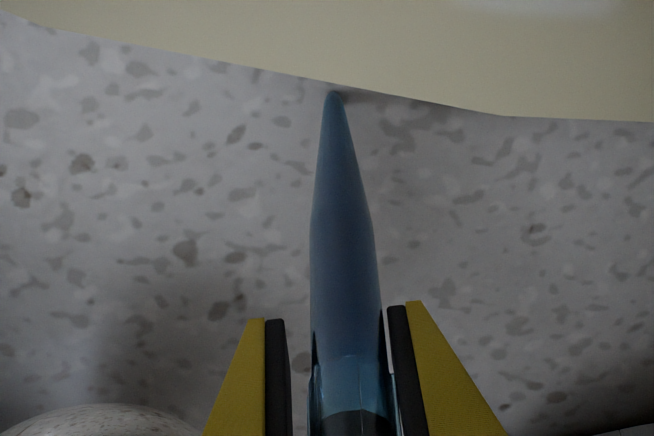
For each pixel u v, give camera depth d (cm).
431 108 20.6
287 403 15.9
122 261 21.9
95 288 22.2
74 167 20.9
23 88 20.2
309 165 21.1
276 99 20.4
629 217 21.8
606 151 21.1
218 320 22.7
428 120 20.7
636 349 23.3
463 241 21.9
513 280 22.4
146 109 20.4
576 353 23.3
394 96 20.4
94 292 22.3
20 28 19.6
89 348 22.9
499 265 22.2
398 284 22.4
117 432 18.4
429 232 21.8
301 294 22.4
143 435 18.7
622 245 22.1
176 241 21.8
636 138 21.0
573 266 22.3
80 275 22.1
